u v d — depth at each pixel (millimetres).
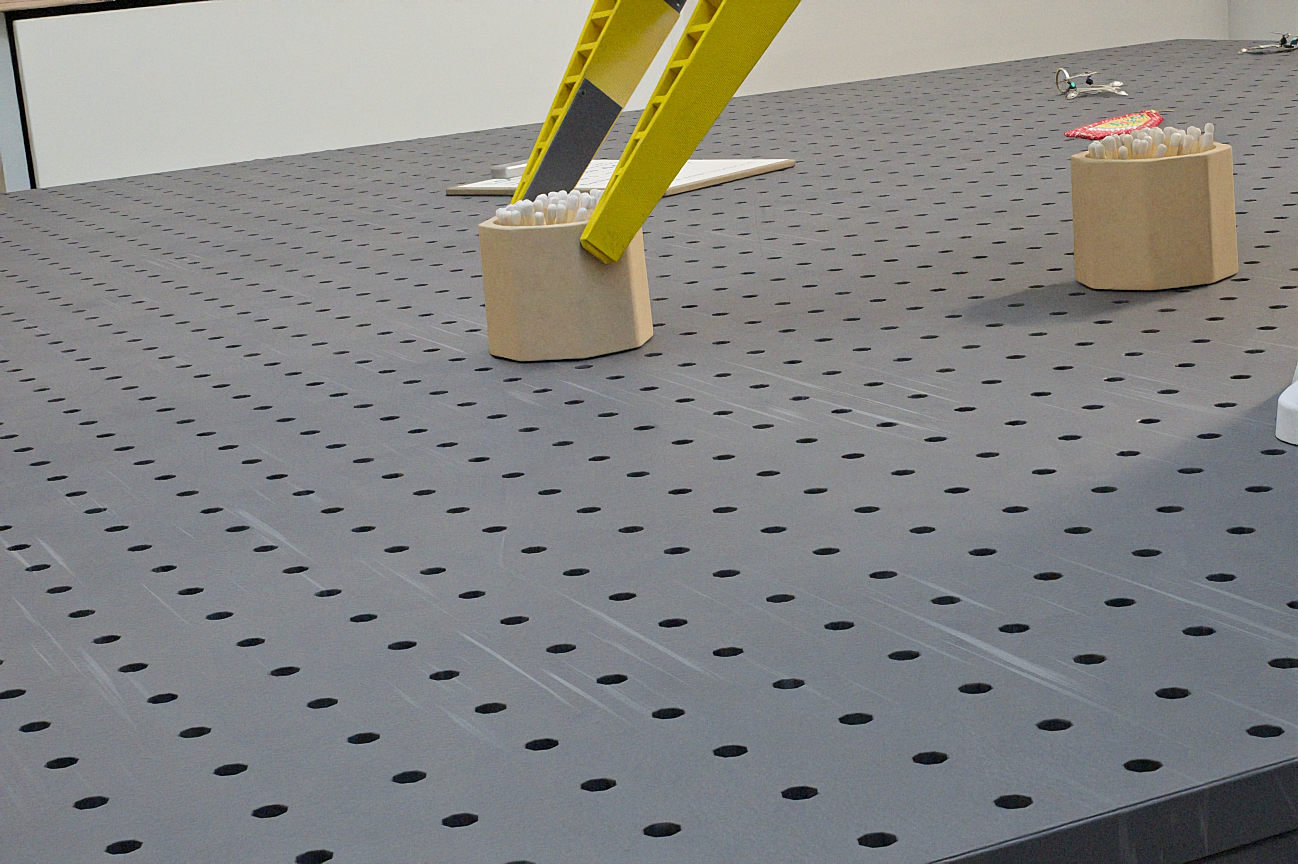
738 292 895
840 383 714
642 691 451
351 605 526
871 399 687
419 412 729
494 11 1867
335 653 492
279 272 1064
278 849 389
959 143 1326
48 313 1005
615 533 566
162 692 477
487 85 1874
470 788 408
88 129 1751
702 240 1041
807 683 446
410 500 618
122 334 931
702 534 558
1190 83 1549
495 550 561
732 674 456
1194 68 1655
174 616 531
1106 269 824
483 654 482
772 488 595
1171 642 450
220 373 827
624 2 847
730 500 587
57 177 1748
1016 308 809
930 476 592
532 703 450
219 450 701
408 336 866
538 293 786
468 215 1207
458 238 1122
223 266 1101
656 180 784
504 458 656
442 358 816
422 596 528
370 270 1044
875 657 458
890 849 366
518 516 591
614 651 476
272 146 1811
